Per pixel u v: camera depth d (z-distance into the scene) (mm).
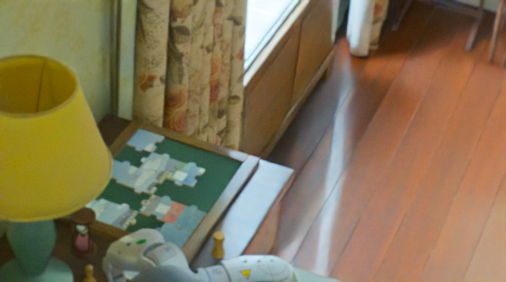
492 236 3642
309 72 3958
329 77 4246
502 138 4040
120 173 2491
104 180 2052
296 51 3746
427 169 3877
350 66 4310
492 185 3837
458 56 4418
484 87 4271
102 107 2725
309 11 3749
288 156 3878
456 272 3505
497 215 3721
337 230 3615
